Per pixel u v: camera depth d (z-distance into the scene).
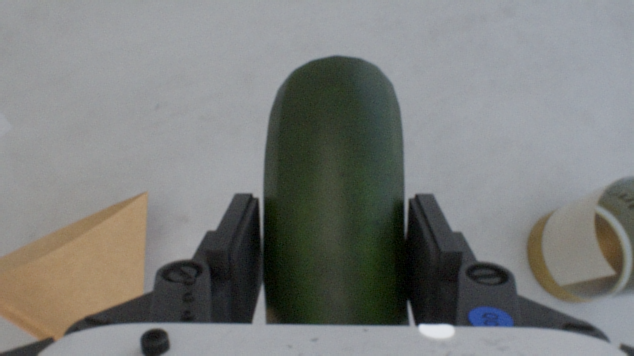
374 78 0.146
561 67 0.383
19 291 0.243
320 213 0.133
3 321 0.292
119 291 0.270
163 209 0.323
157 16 0.369
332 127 0.138
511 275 0.104
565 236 0.285
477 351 0.070
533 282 0.325
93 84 0.347
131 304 0.106
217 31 0.369
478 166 0.349
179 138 0.339
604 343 0.072
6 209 0.314
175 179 0.330
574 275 0.284
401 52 0.375
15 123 0.334
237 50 0.365
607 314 0.322
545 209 0.343
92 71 0.351
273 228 0.140
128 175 0.328
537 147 0.358
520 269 0.328
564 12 0.401
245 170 0.335
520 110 0.367
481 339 0.073
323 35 0.374
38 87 0.344
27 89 0.343
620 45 0.395
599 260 0.257
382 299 0.130
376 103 0.143
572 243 0.278
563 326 0.095
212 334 0.076
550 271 0.305
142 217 0.279
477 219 0.337
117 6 0.370
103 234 0.252
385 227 0.136
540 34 0.391
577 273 0.280
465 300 0.096
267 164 0.148
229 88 0.354
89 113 0.340
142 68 0.354
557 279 0.302
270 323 0.136
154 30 0.365
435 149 0.351
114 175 0.327
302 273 0.130
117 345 0.073
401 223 0.143
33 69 0.348
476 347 0.071
